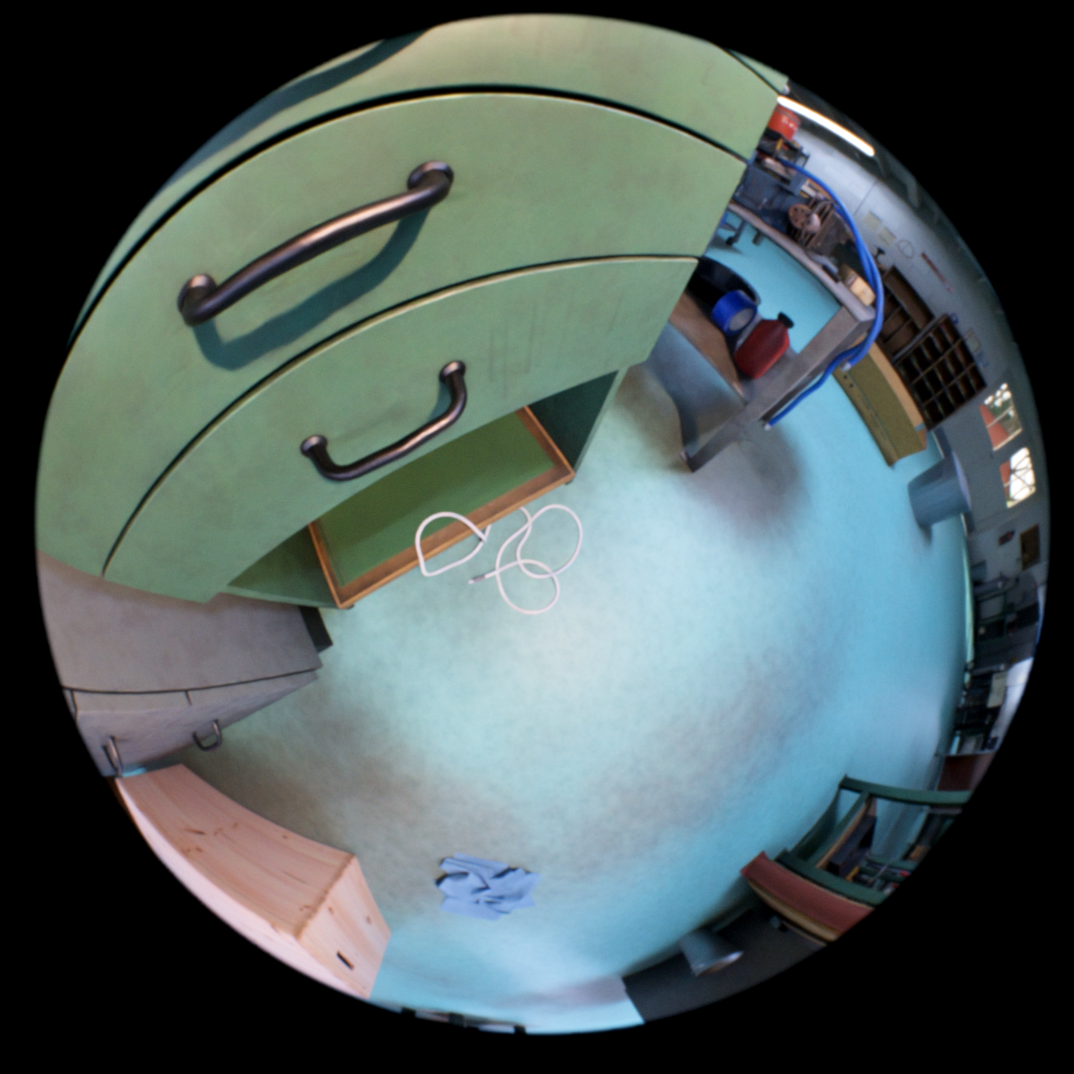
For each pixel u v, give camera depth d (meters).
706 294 0.627
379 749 0.516
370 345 0.141
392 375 0.171
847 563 0.802
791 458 0.884
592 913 0.391
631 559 0.707
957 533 1.262
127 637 0.084
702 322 0.611
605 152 0.081
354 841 0.408
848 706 0.643
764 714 0.624
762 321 0.466
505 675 0.605
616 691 0.618
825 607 0.738
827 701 0.646
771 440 0.890
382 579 0.549
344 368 0.143
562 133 0.065
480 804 0.506
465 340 0.181
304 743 0.481
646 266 0.187
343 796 0.455
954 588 0.999
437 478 0.613
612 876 0.451
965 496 0.552
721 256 1.406
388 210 0.056
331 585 0.530
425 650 0.599
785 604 0.723
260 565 0.326
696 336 0.586
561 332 0.224
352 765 0.490
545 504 0.721
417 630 0.609
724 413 0.886
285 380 0.120
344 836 0.408
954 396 1.083
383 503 0.585
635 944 0.308
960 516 1.437
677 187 0.113
